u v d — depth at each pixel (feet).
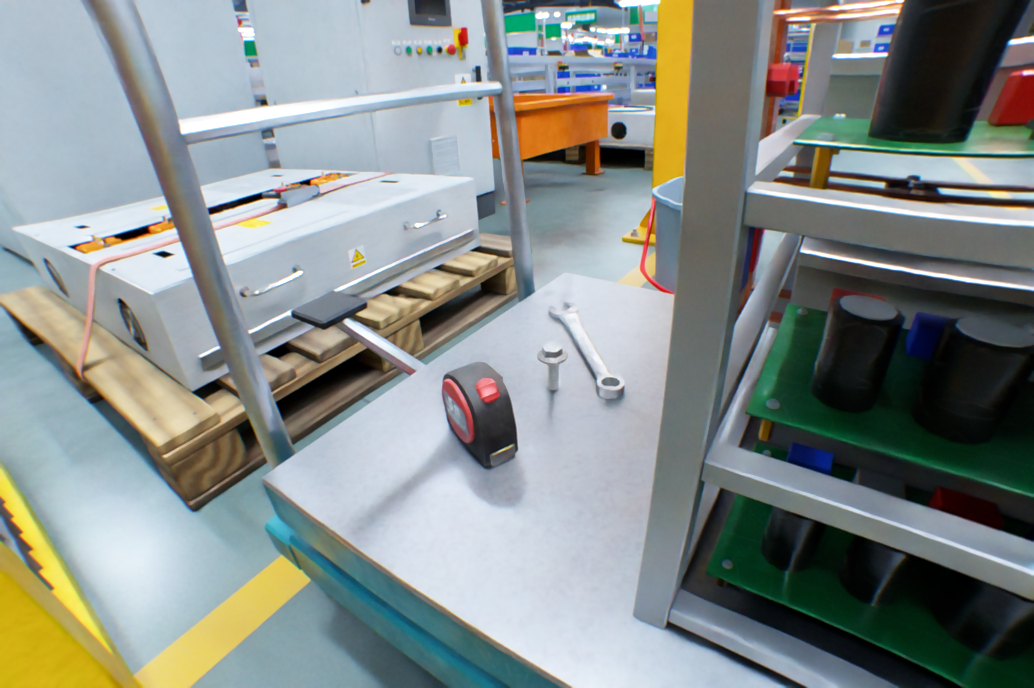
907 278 0.853
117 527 2.299
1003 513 0.944
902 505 0.558
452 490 1.217
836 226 0.450
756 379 1.445
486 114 6.420
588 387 1.576
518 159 2.149
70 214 5.807
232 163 7.398
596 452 1.312
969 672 0.667
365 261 3.400
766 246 5.499
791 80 1.134
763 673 0.777
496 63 1.955
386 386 3.367
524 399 1.538
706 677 0.781
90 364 2.891
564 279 2.353
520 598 0.946
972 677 0.662
